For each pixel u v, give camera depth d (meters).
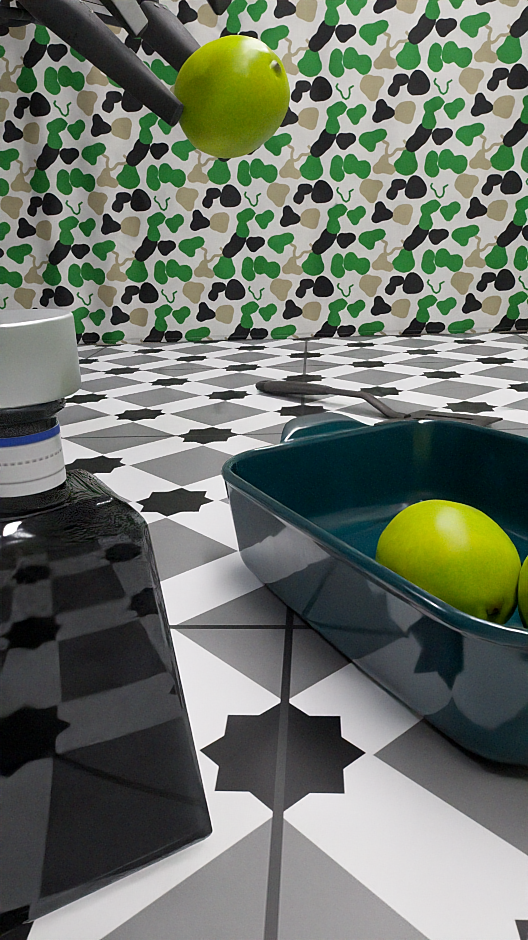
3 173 1.315
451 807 0.258
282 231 1.303
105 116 1.263
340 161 1.261
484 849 0.240
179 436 0.742
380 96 1.234
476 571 0.312
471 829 0.248
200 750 0.292
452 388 0.901
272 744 0.293
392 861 0.237
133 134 1.278
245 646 0.363
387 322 1.344
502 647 0.242
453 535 0.319
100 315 1.385
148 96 0.430
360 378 0.983
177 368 1.112
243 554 0.421
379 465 0.492
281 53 1.215
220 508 0.545
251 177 1.282
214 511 0.540
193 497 0.570
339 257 1.310
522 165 1.249
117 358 1.225
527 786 0.266
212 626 0.383
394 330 1.347
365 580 0.294
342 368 1.057
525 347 1.163
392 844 0.244
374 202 1.291
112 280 1.349
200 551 0.473
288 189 1.282
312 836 0.248
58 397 0.192
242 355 1.202
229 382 0.994
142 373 1.084
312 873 0.234
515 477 0.449
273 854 0.242
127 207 1.317
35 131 1.283
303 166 1.276
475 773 0.273
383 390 0.907
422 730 0.298
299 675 0.338
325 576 0.325
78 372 0.201
